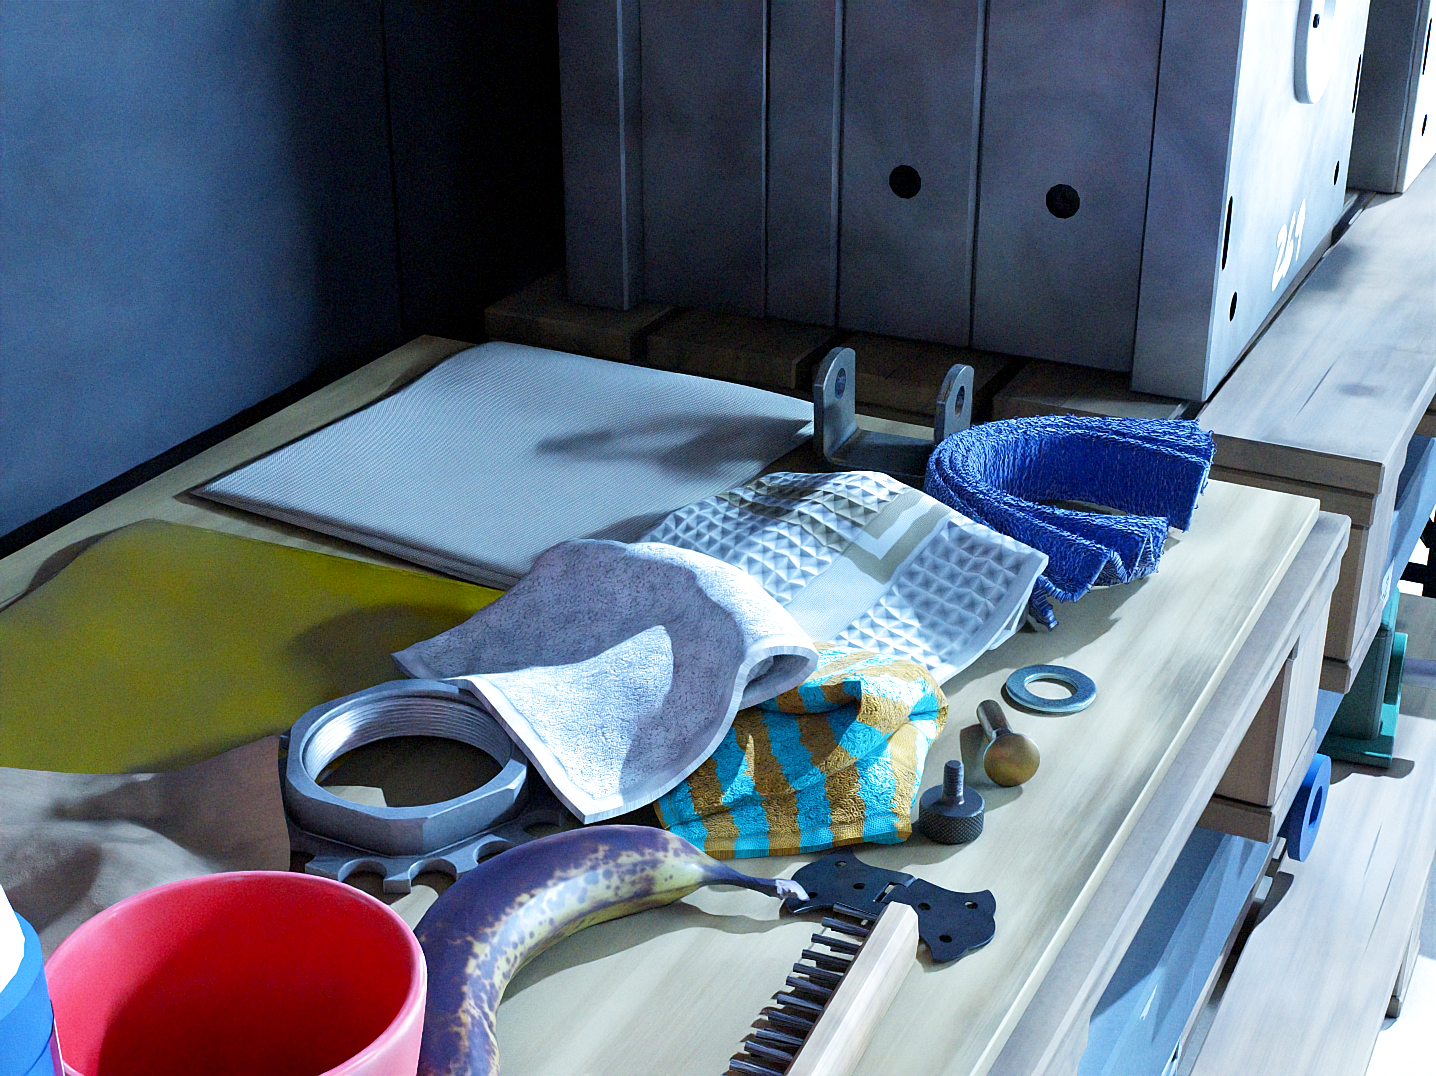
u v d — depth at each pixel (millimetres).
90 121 1096
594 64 1333
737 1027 699
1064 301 1281
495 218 1469
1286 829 1685
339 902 607
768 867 784
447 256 1424
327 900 609
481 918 699
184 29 1147
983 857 789
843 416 1138
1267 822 1076
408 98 1347
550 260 1549
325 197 1290
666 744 813
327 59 1264
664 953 736
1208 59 1159
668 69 1339
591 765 811
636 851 745
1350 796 1831
